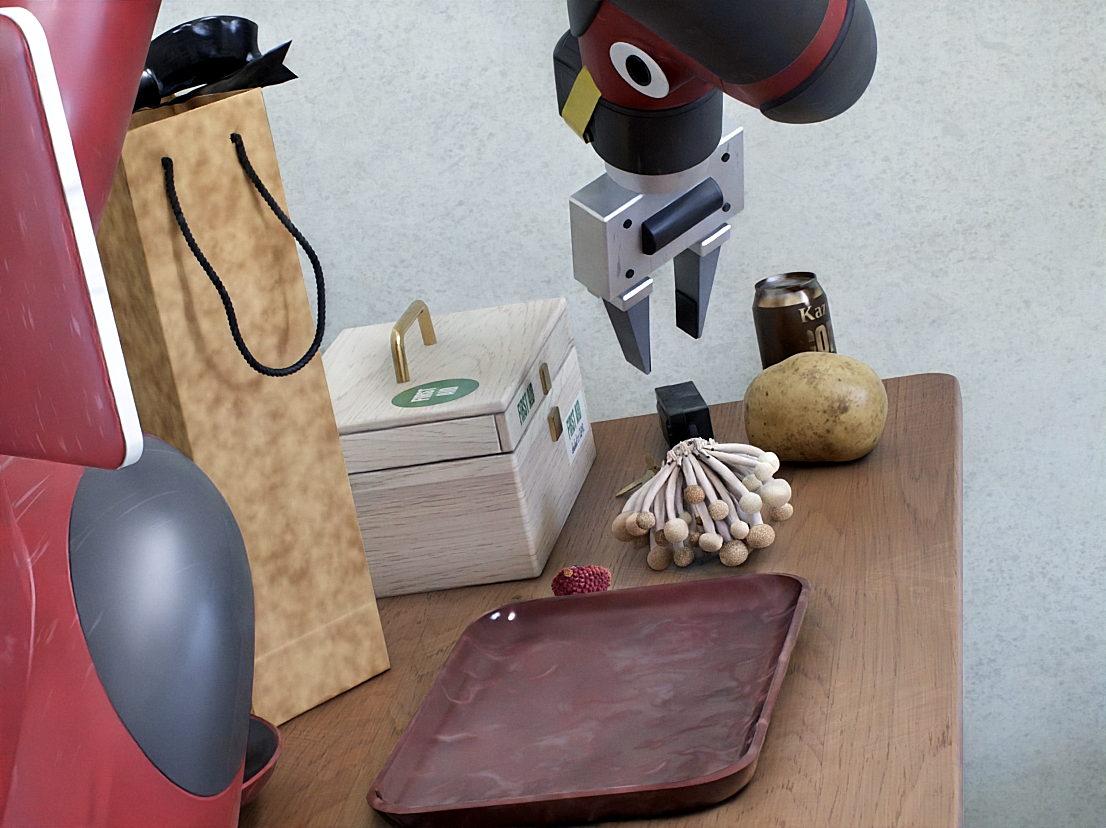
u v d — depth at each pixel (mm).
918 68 2183
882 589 1801
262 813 1655
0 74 1015
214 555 1159
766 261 2240
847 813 1508
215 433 1732
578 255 1858
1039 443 2254
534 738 1667
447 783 1629
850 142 2205
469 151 2245
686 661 1734
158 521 1156
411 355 2066
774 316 2112
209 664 1141
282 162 2266
